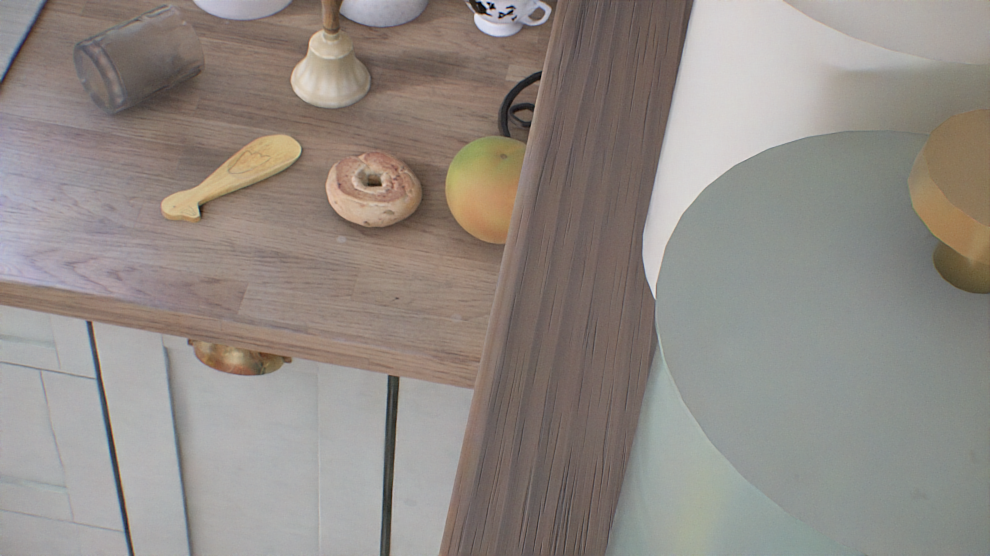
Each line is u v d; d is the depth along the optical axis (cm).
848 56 35.2
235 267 147.9
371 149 159.5
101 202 151.8
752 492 27.2
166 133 158.6
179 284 146.0
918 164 26.3
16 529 187.2
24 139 156.5
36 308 146.9
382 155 155.3
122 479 175.0
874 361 26.7
